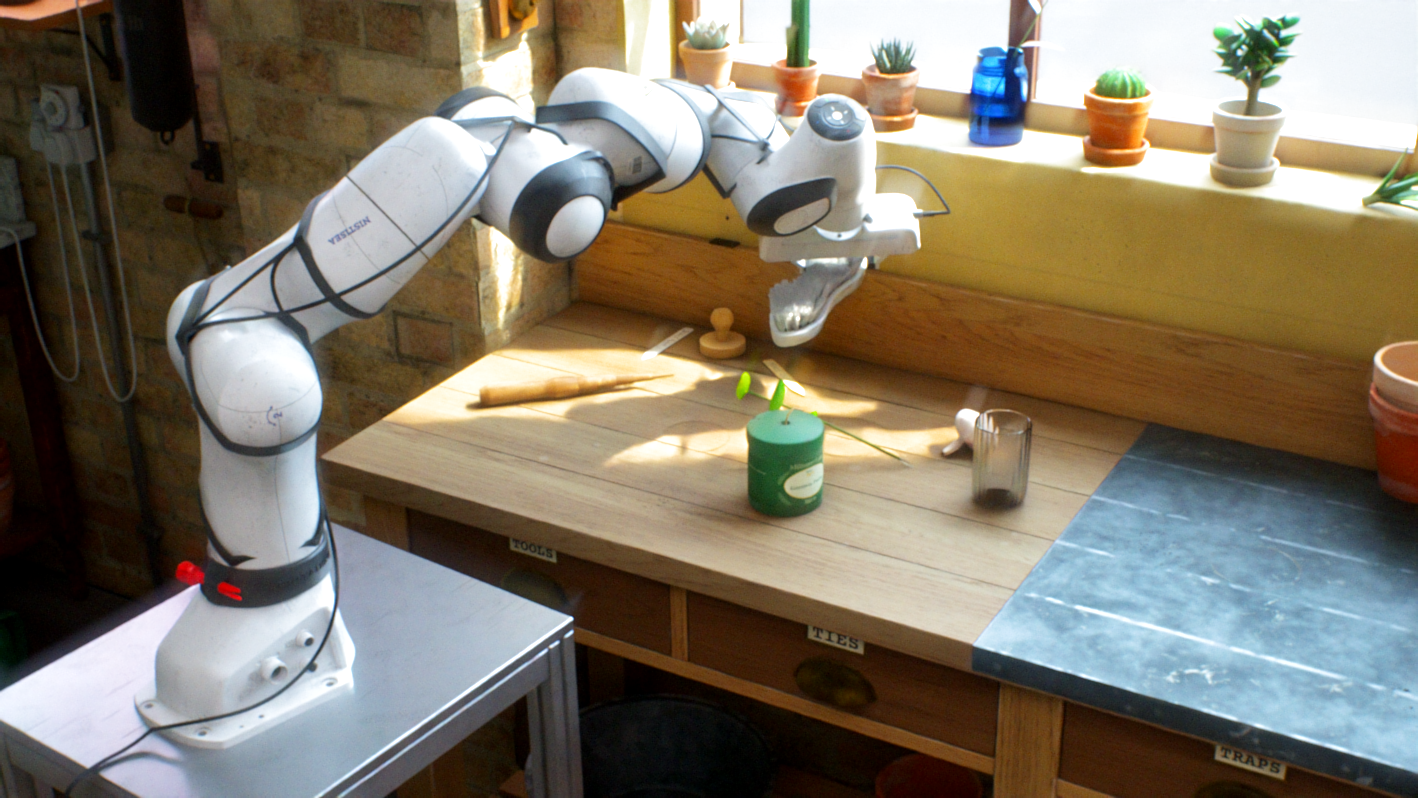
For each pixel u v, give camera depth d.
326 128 2.511
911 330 2.390
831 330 2.455
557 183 1.690
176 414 3.300
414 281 2.543
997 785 1.922
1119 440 2.225
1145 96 2.186
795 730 2.819
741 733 2.628
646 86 1.804
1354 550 1.976
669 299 2.576
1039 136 2.322
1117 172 2.186
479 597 1.933
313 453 1.713
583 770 2.649
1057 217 2.238
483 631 1.872
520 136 1.727
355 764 1.671
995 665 1.814
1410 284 2.049
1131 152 2.194
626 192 1.850
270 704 1.743
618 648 2.140
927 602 1.894
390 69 2.411
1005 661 1.807
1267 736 1.686
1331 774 1.667
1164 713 1.735
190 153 3.002
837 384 2.385
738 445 2.229
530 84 2.491
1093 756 1.849
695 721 2.678
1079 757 1.858
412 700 1.762
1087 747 1.848
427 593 1.942
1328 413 2.140
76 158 3.026
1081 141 2.300
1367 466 2.141
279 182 2.603
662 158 1.806
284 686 1.726
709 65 2.451
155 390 3.298
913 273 2.375
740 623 2.025
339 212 1.645
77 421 3.460
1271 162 2.161
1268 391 2.168
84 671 1.817
